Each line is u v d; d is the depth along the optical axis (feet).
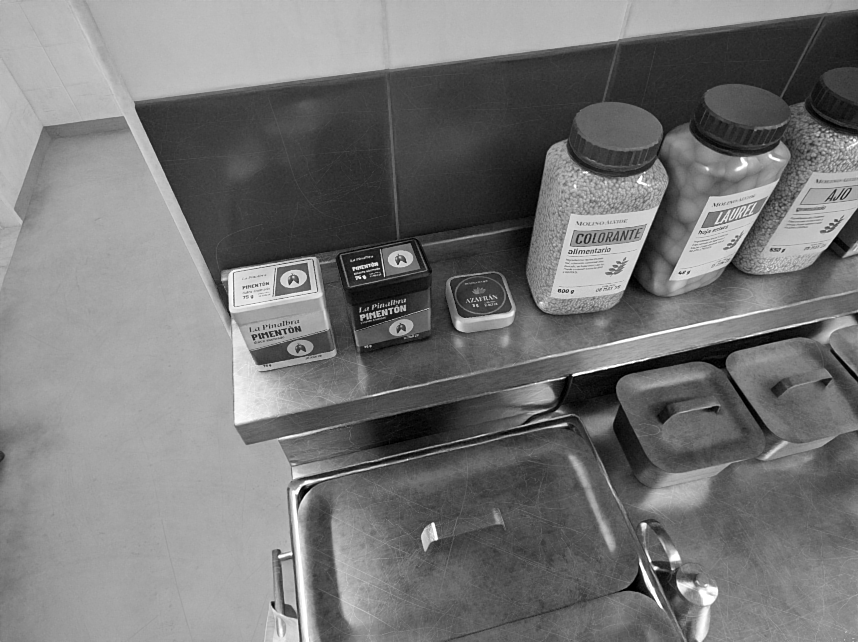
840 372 2.733
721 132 1.395
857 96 1.435
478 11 1.360
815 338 3.145
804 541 2.542
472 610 1.668
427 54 1.411
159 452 5.966
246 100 1.386
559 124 1.676
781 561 2.487
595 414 2.969
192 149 1.451
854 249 1.880
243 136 1.457
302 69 1.364
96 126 9.851
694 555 2.507
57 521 5.503
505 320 1.680
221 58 1.298
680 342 1.785
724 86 1.473
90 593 5.081
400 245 1.551
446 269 1.893
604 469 1.971
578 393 2.945
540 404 2.935
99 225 8.326
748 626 2.325
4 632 4.885
